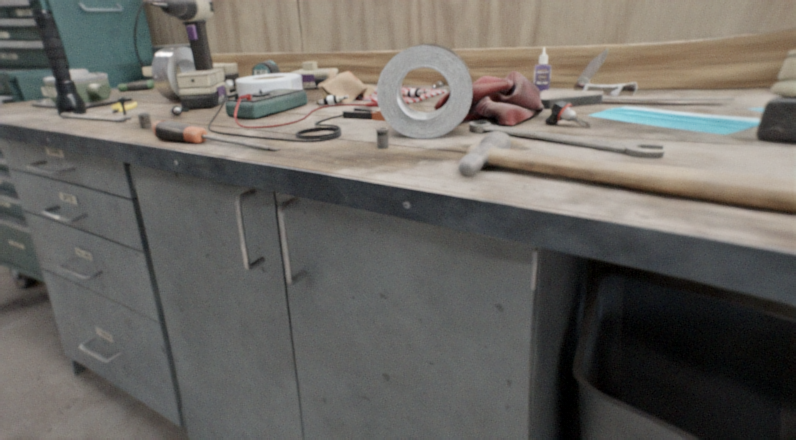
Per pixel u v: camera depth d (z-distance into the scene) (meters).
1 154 1.548
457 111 0.642
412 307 0.631
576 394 1.146
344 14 1.277
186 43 1.682
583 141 0.574
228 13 1.521
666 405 0.976
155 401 1.208
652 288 0.925
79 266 1.230
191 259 0.912
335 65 1.310
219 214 0.817
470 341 0.593
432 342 0.629
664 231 0.362
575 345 1.018
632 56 0.913
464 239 0.553
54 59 1.009
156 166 0.736
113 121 0.952
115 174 0.983
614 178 0.435
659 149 0.540
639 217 0.382
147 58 1.714
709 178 0.397
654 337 0.949
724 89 0.859
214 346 0.962
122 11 1.619
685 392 0.951
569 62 0.976
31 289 2.047
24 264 1.760
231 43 1.555
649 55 0.899
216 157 0.645
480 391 0.608
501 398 0.593
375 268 0.648
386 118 0.670
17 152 1.219
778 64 0.826
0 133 1.024
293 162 0.592
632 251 0.378
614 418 0.678
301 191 0.571
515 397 0.581
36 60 1.570
